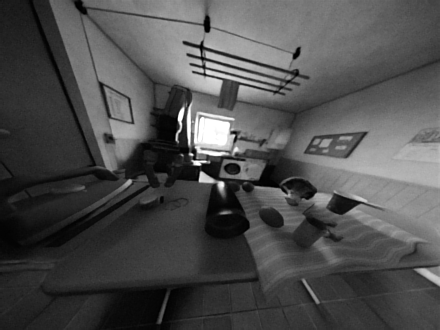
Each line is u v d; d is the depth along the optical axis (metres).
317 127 1.867
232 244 0.193
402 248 0.241
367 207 0.452
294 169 2.196
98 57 1.061
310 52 0.980
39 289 0.478
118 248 0.160
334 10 0.685
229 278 0.145
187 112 0.365
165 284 0.131
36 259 0.144
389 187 1.016
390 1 0.616
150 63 1.435
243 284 0.596
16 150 0.463
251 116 2.378
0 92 0.411
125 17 0.902
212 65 1.313
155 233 0.194
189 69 1.446
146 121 1.941
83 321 0.415
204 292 0.544
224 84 1.151
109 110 1.244
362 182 1.199
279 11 0.727
